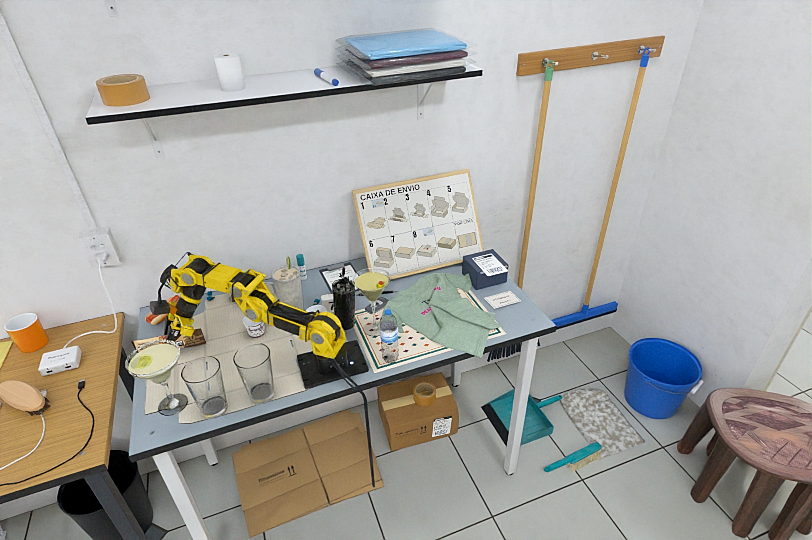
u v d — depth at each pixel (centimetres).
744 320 197.2
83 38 124.4
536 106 181.8
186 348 149.9
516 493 196.0
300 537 184.0
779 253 178.7
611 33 177.2
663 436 216.0
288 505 191.4
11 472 118.3
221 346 150.3
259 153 154.4
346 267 182.6
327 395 134.7
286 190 163.9
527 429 219.4
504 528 185.2
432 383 221.2
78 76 128.0
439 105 167.7
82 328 158.8
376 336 152.8
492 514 189.5
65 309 158.4
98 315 163.3
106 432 126.5
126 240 153.8
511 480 200.5
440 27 154.3
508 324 156.1
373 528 186.1
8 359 148.4
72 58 125.7
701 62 190.0
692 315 220.0
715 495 194.5
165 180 148.6
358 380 138.5
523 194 201.4
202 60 135.8
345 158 165.5
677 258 220.5
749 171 182.0
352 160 166.7
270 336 153.4
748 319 195.6
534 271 227.8
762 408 181.6
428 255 179.3
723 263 200.1
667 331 235.5
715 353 213.4
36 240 144.8
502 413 226.5
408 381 222.5
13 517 193.5
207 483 202.3
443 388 218.8
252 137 151.1
